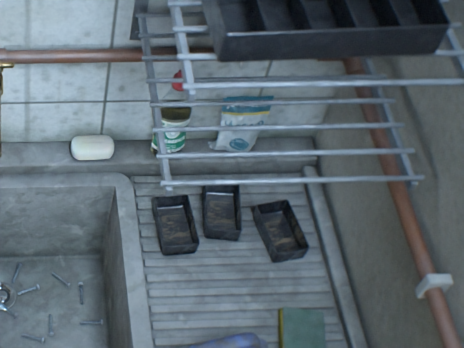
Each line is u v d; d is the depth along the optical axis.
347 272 1.609
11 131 1.699
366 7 1.130
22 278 1.862
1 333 1.783
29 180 1.704
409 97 1.345
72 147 1.687
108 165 1.704
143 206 1.681
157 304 1.559
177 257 1.620
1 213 1.759
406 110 1.356
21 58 1.487
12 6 1.430
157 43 1.517
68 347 1.768
